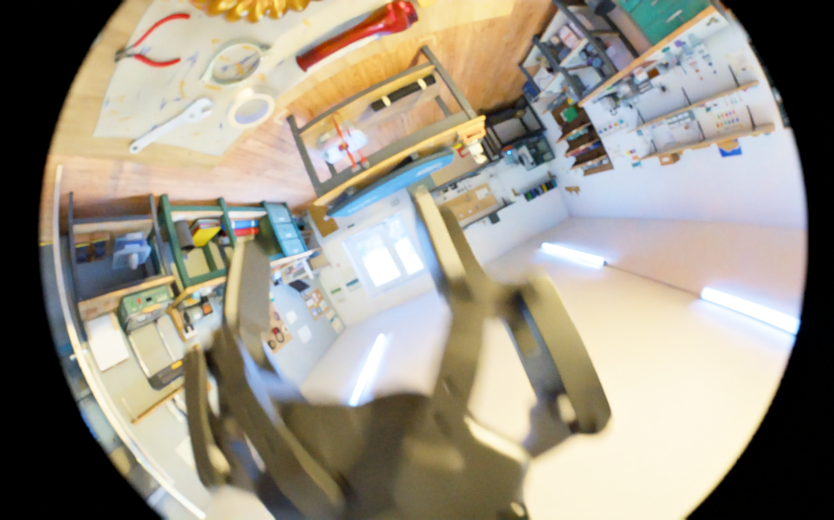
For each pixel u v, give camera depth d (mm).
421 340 2570
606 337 1149
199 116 275
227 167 1614
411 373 1972
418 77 1573
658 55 689
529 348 74
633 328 1039
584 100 1644
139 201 944
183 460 518
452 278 76
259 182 2270
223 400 58
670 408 427
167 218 1168
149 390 662
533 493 493
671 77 891
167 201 1195
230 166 1635
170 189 1206
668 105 1111
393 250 4519
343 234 4377
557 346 56
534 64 2260
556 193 4165
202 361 52
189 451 641
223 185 1808
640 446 392
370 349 2922
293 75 367
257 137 1551
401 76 1515
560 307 63
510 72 2471
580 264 2277
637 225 2151
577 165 2997
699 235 1127
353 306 4488
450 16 378
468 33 1468
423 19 366
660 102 1187
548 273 2551
